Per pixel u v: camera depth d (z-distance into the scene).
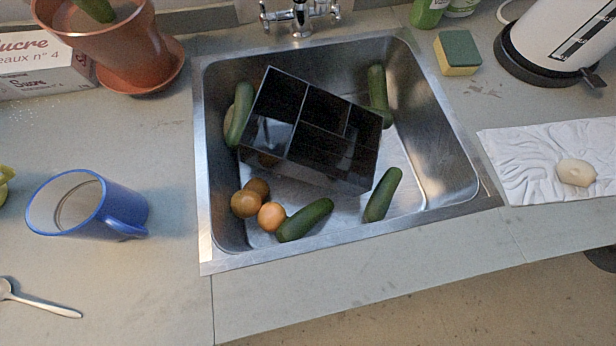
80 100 0.462
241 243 0.481
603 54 0.442
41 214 0.300
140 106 0.459
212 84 0.527
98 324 0.322
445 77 0.500
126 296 0.335
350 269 0.353
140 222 0.361
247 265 0.351
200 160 0.415
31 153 0.417
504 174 0.412
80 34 0.340
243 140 0.455
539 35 0.449
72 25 0.384
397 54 0.569
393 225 0.377
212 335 0.319
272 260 0.355
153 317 0.326
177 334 0.319
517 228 0.380
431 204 0.540
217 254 0.356
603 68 0.512
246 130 0.452
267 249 0.360
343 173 0.574
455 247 0.367
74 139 0.429
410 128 0.582
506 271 1.191
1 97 0.450
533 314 1.123
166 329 0.321
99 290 0.338
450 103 0.474
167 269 0.349
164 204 0.386
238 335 0.319
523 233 0.377
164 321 0.324
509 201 0.395
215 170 0.443
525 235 0.376
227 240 0.415
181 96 0.470
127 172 0.407
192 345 0.314
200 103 0.462
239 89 0.511
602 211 0.393
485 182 0.407
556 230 0.380
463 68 0.482
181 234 0.368
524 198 0.397
